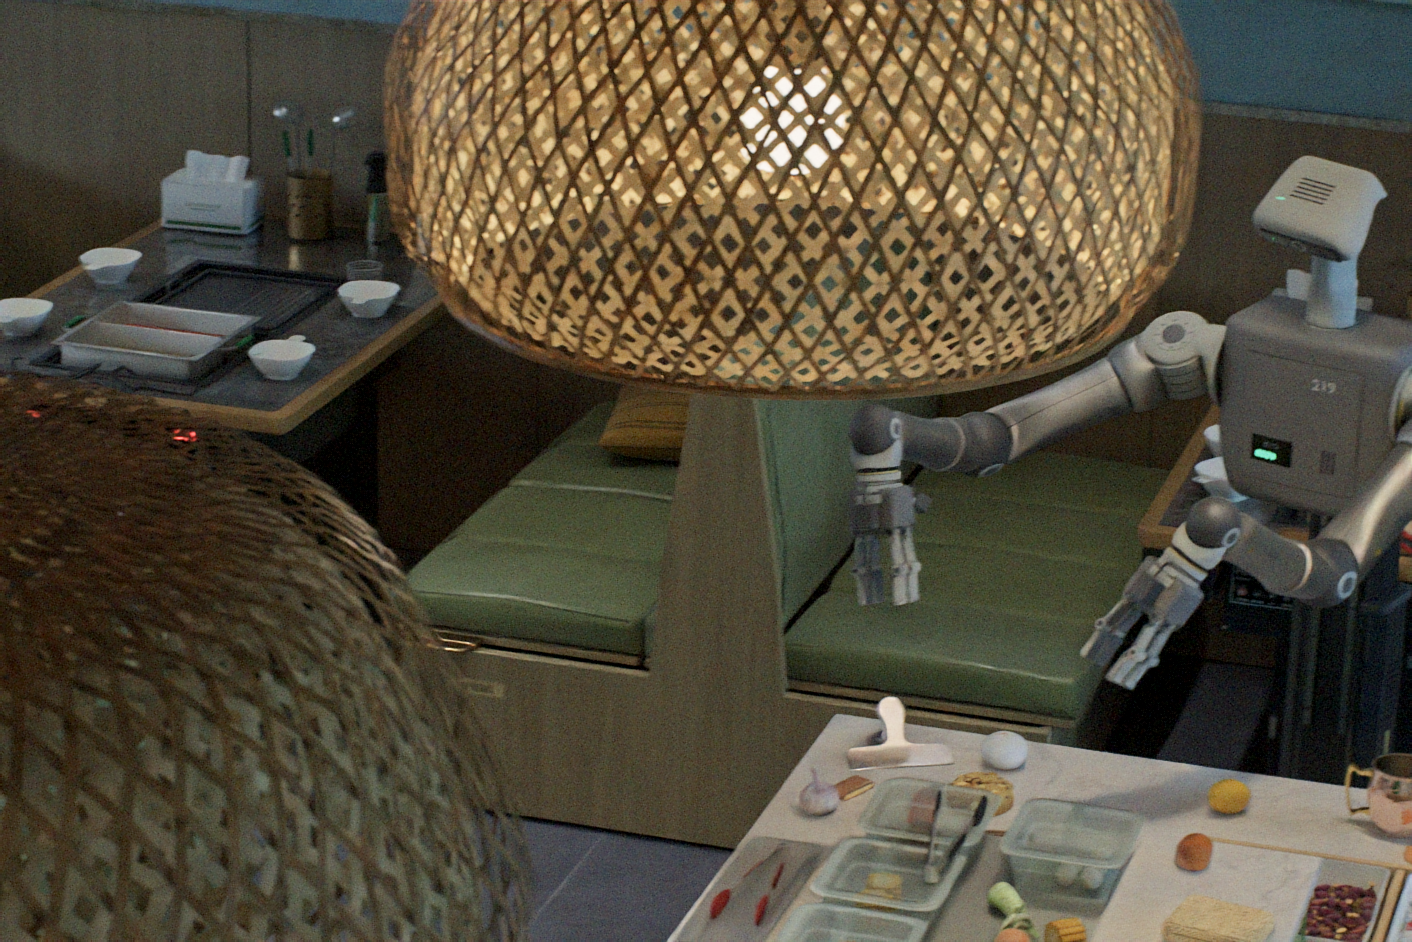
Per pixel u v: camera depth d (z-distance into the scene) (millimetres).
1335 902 4786
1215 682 7705
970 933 4640
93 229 8302
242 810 1073
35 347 7218
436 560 7073
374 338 7318
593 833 6950
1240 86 7423
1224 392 5478
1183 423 7663
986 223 2077
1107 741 7214
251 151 8120
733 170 2512
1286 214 5313
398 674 1235
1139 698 7616
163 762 1083
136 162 8215
